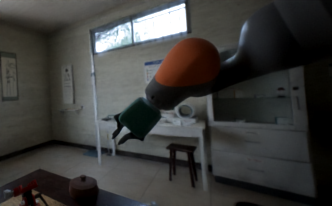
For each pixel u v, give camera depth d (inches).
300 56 12.39
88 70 146.90
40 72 168.50
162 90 18.74
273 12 12.76
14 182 37.00
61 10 131.13
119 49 128.86
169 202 72.11
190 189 80.67
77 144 156.11
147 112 20.63
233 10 89.64
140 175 96.58
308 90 76.80
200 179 89.05
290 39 12.12
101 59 138.72
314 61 12.62
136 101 21.17
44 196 29.86
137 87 121.19
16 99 146.01
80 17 144.92
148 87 20.34
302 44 11.95
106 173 101.68
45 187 34.20
